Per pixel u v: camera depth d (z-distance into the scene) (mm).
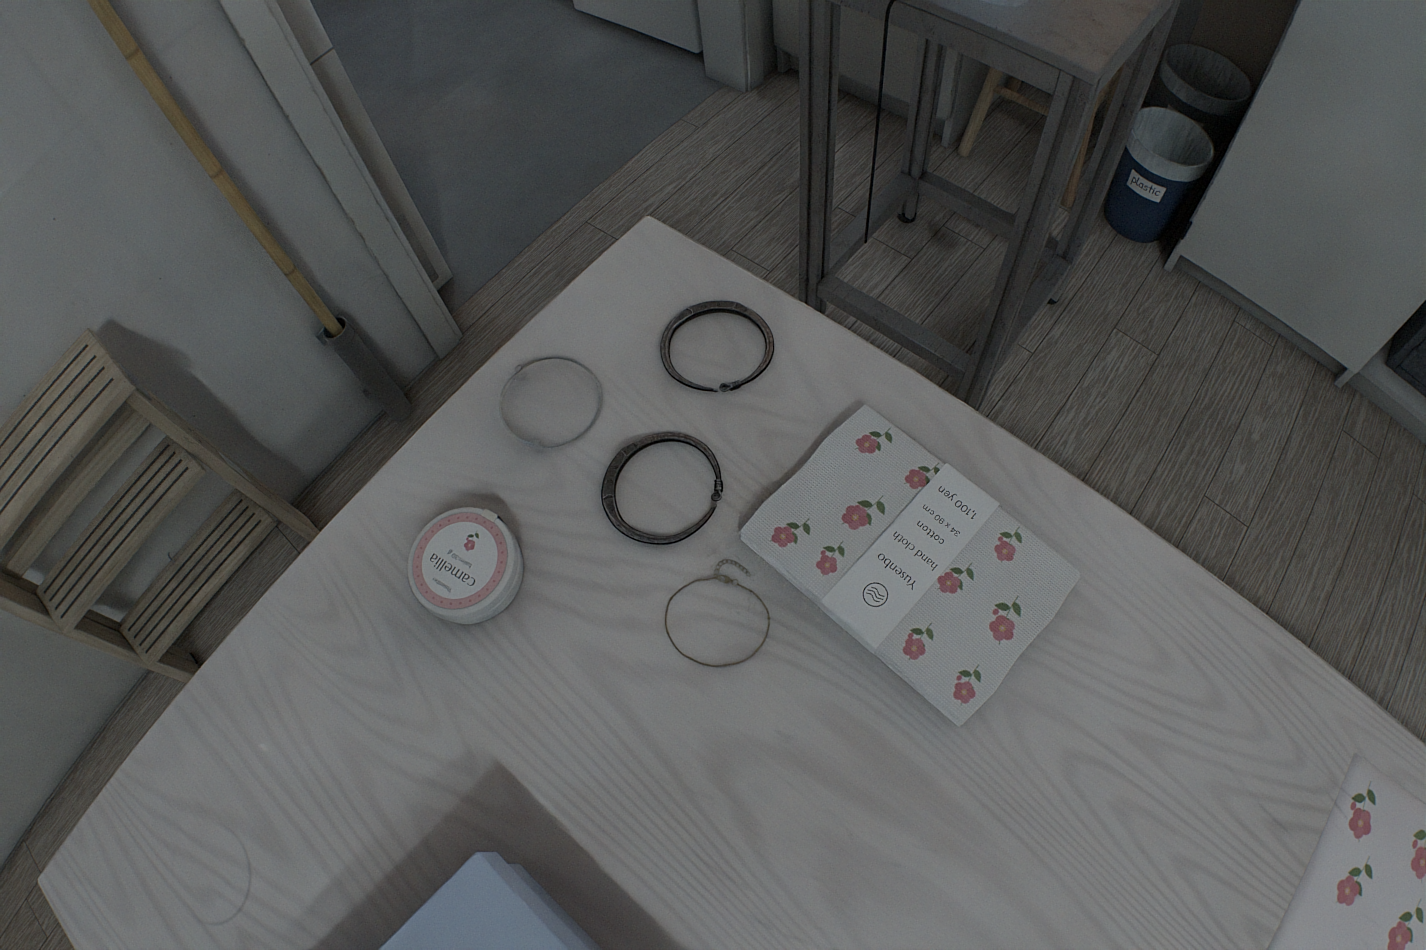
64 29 635
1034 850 382
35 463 803
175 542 1249
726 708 429
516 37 2018
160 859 412
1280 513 1270
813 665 434
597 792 416
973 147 1683
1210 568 1245
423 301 1420
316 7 2277
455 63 1997
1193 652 414
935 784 402
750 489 480
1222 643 413
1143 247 1534
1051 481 465
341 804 422
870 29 1526
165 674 1203
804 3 880
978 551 438
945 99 1551
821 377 507
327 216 1144
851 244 1410
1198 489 1305
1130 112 1028
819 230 1253
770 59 1810
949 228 1586
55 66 655
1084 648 422
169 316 1008
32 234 756
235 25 813
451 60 2006
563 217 1688
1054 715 409
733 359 519
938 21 781
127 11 689
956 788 400
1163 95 1447
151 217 894
